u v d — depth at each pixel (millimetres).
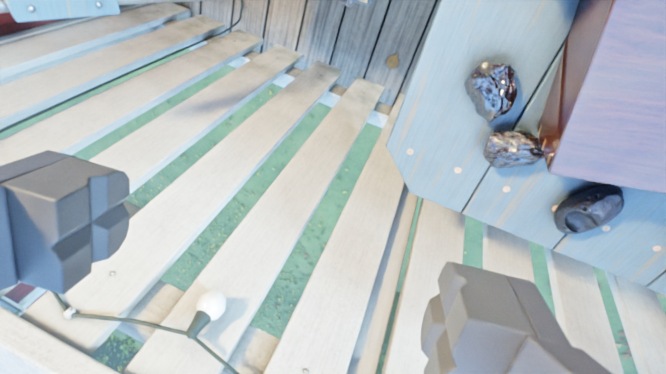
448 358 56
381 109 1104
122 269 502
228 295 515
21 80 747
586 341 614
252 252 579
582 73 324
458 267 62
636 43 291
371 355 525
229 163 721
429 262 660
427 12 1075
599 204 444
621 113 321
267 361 482
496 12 401
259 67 1059
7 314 403
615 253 507
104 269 495
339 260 612
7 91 710
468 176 518
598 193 447
